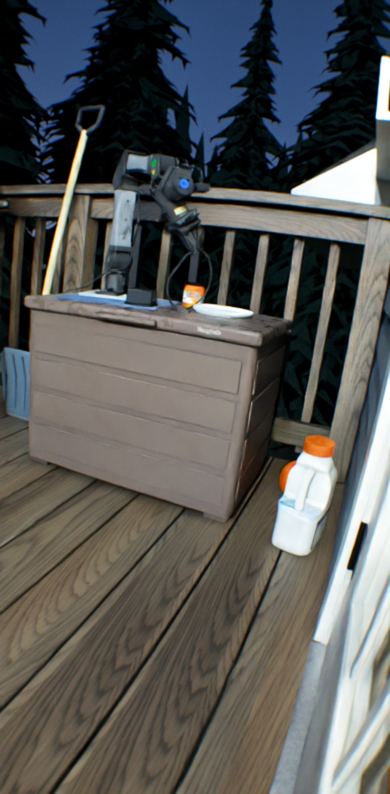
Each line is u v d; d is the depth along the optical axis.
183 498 1.256
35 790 0.469
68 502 1.235
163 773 0.531
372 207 1.312
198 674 0.728
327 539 1.207
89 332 1.244
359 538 0.740
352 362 1.465
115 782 0.506
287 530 1.117
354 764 0.306
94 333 1.239
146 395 1.219
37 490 1.270
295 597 0.961
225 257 1.601
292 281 1.538
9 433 1.624
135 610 0.869
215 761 0.560
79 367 1.280
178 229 1.203
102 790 0.490
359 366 1.460
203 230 1.619
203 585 0.974
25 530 1.083
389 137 0.991
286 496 1.156
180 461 1.232
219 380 1.136
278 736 0.611
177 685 0.698
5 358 1.733
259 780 0.531
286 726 0.631
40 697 0.628
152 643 0.788
